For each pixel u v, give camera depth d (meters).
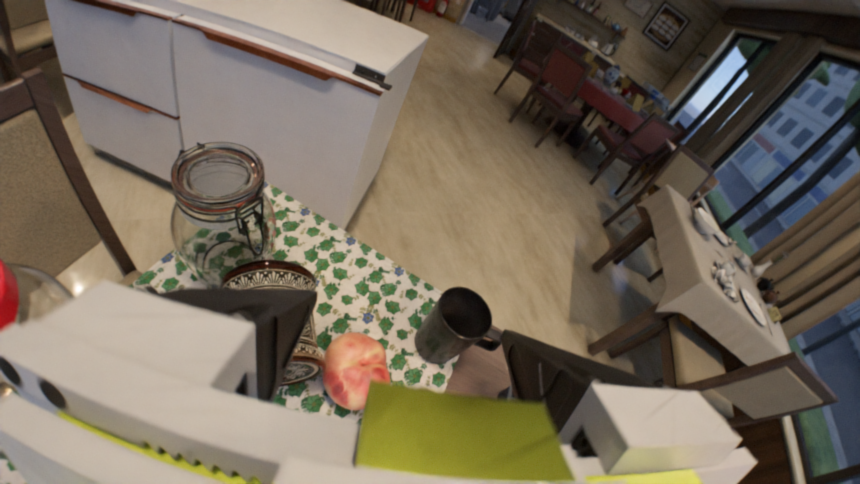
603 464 0.061
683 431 0.062
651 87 4.008
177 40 0.763
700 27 3.924
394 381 0.447
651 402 0.071
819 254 1.324
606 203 2.948
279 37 0.790
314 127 0.923
